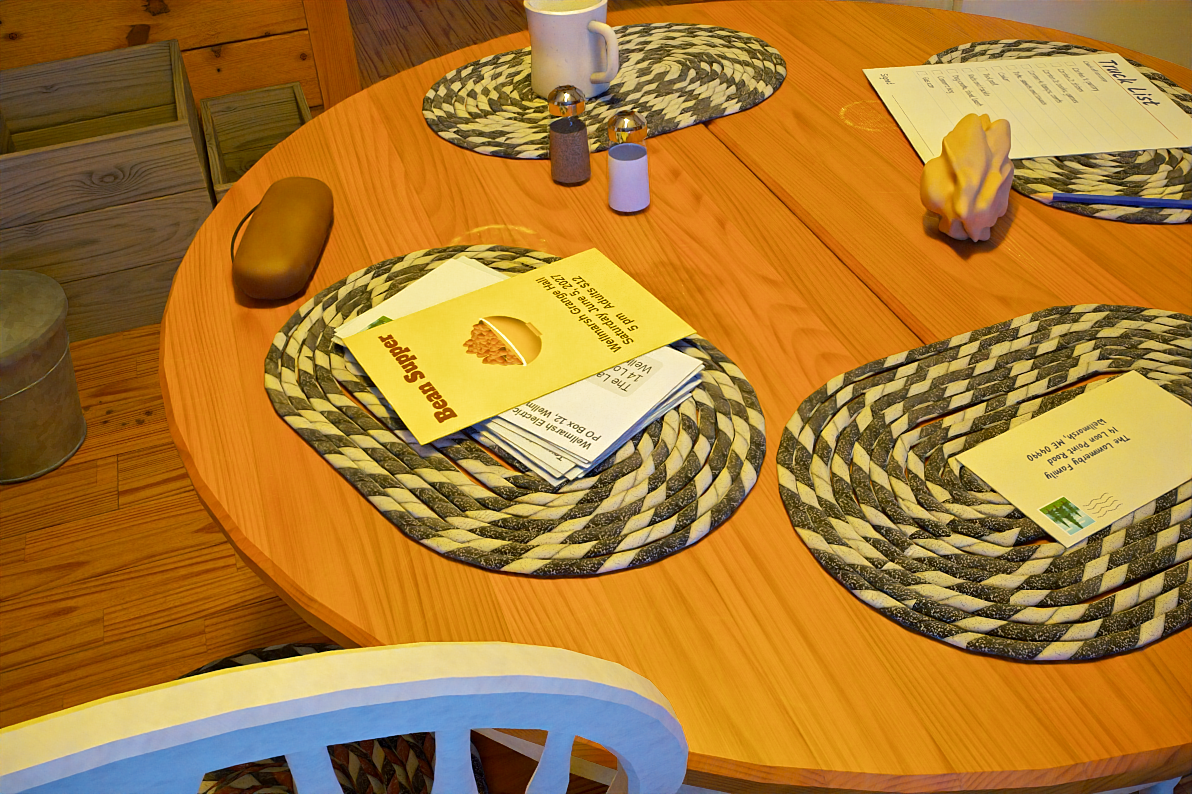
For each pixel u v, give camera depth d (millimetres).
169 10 2289
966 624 593
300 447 739
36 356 1719
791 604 616
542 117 1104
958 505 661
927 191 879
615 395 741
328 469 721
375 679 334
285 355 812
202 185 2054
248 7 2340
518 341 792
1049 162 986
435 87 1172
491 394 746
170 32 2316
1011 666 577
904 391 746
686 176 1005
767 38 1250
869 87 1137
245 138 2468
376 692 333
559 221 953
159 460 1870
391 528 677
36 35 2230
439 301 838
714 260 894
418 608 627
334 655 333
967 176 856
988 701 561
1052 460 685
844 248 900
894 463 692
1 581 1669
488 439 728
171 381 802
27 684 1516
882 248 897
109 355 2114
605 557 643
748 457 703
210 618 1595
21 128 2291
